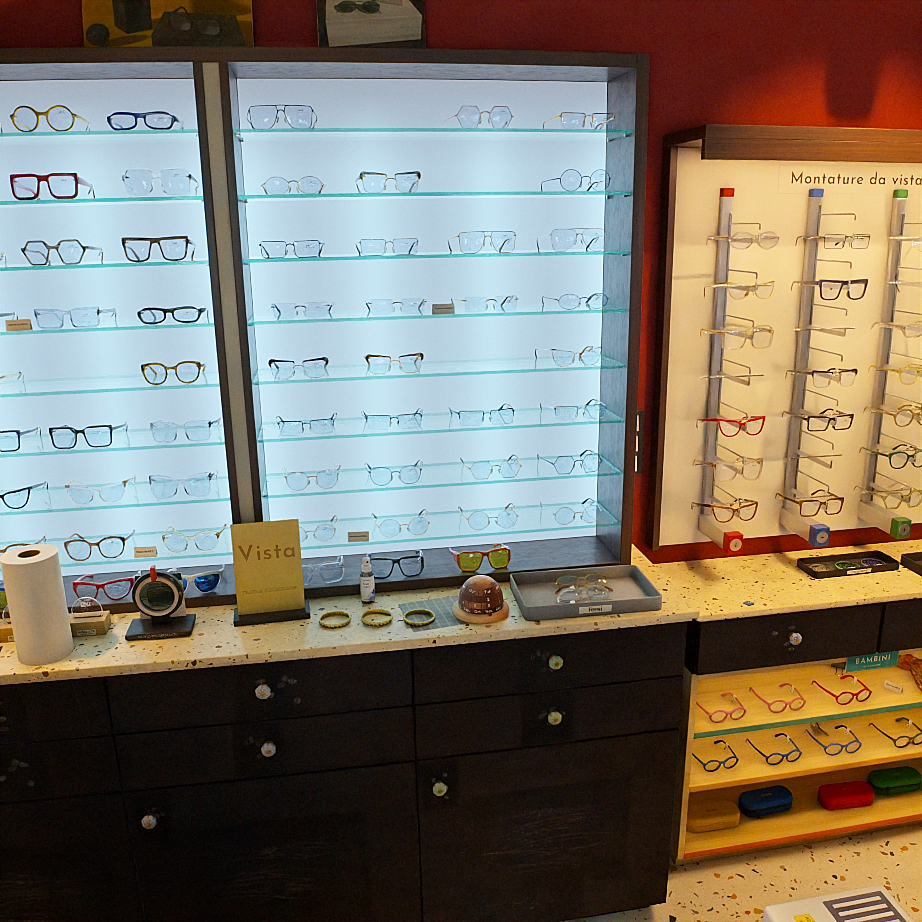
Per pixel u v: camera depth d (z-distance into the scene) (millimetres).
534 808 1972
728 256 2122
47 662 1681
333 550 2153
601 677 1907
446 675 1837
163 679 1726
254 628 1832
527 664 1865
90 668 1671
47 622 1665
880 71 2105
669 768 2010
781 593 2155
